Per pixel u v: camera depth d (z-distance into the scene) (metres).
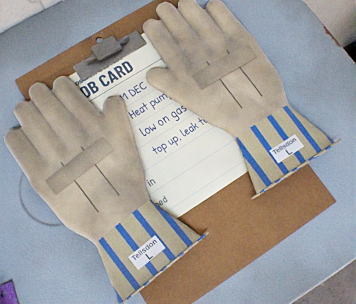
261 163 0.422
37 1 0.492
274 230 0.419
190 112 0.458
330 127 0.453
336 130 0.452
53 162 0.430
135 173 0.423
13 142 0.437
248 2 0.503
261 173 0.420
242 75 0.451
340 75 0.472
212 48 0.467
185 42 0.469
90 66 0.475
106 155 0.428
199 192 0.432
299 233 0.421
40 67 0.480
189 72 0.455
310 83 0.469
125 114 0.445
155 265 0.395
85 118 0.443
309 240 0.418
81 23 0.500
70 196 0.417
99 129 0.437
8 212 0.434
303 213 0.424
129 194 0.415
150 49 0.483
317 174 0.438
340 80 0.470
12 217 0.433
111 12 0.504
